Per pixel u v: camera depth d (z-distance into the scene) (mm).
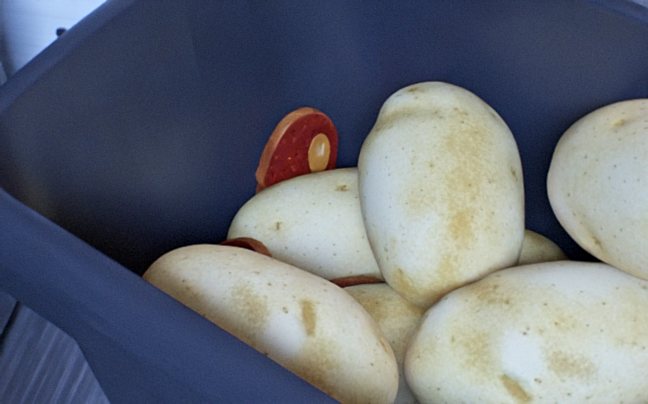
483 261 407
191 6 436
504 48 440
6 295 550
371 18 474
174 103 447
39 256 339
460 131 423
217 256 383
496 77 451
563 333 366
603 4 403
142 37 422
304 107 495
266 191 477
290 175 501
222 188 487
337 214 463
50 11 549
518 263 443
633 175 355
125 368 342
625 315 373
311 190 469
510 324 367
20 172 389
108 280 329
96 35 404
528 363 364
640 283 384
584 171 374
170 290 376
